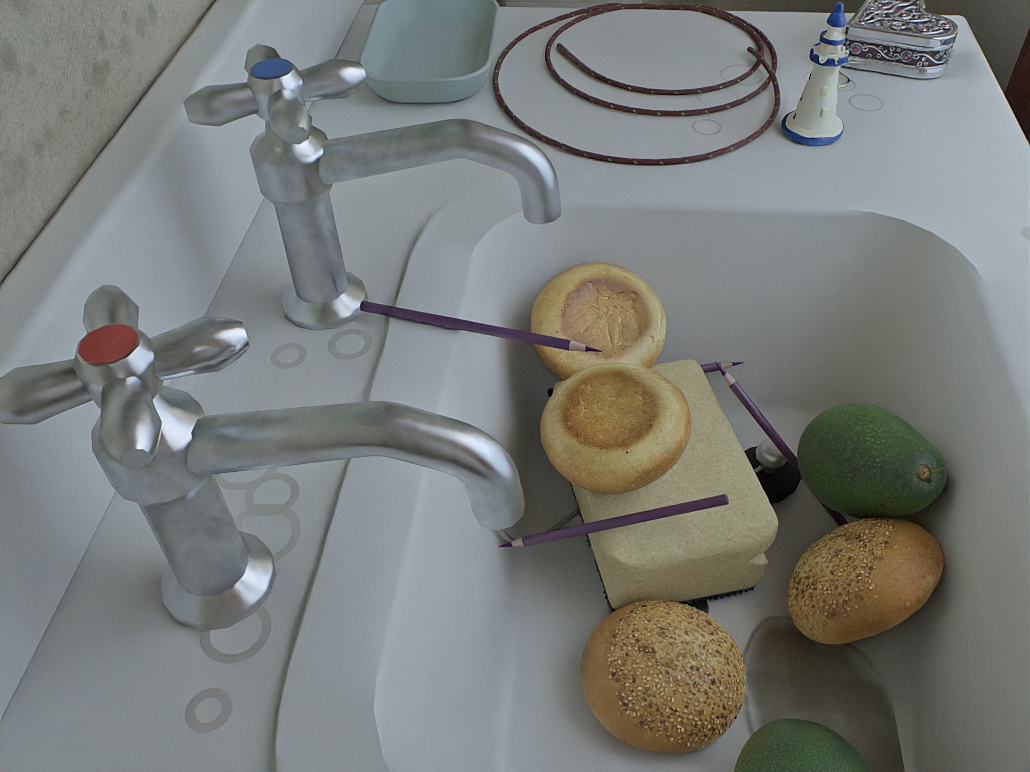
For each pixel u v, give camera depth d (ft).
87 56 1.265
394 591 1.112
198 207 1.424
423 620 1.173
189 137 1.380
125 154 1.277
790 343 1.768
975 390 1.418
